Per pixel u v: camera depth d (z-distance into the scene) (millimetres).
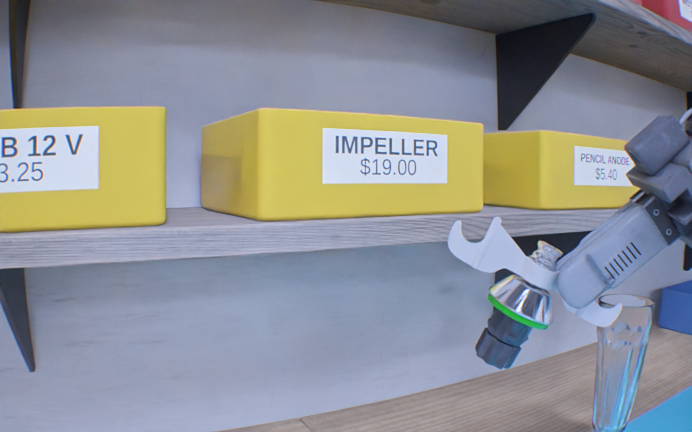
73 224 308
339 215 390
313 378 610
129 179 322
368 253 628
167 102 510
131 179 323
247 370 573
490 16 598
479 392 664
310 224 368
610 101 817
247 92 546
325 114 376
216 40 525
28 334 438
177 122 517
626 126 843
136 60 491
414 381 676
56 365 478
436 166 426
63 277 477
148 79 499
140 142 323
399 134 407
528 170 504
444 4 563
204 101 527
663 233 288
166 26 500
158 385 529
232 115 541
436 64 648
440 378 695
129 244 314
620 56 727
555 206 496
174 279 529
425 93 644
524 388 667
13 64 379
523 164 510
